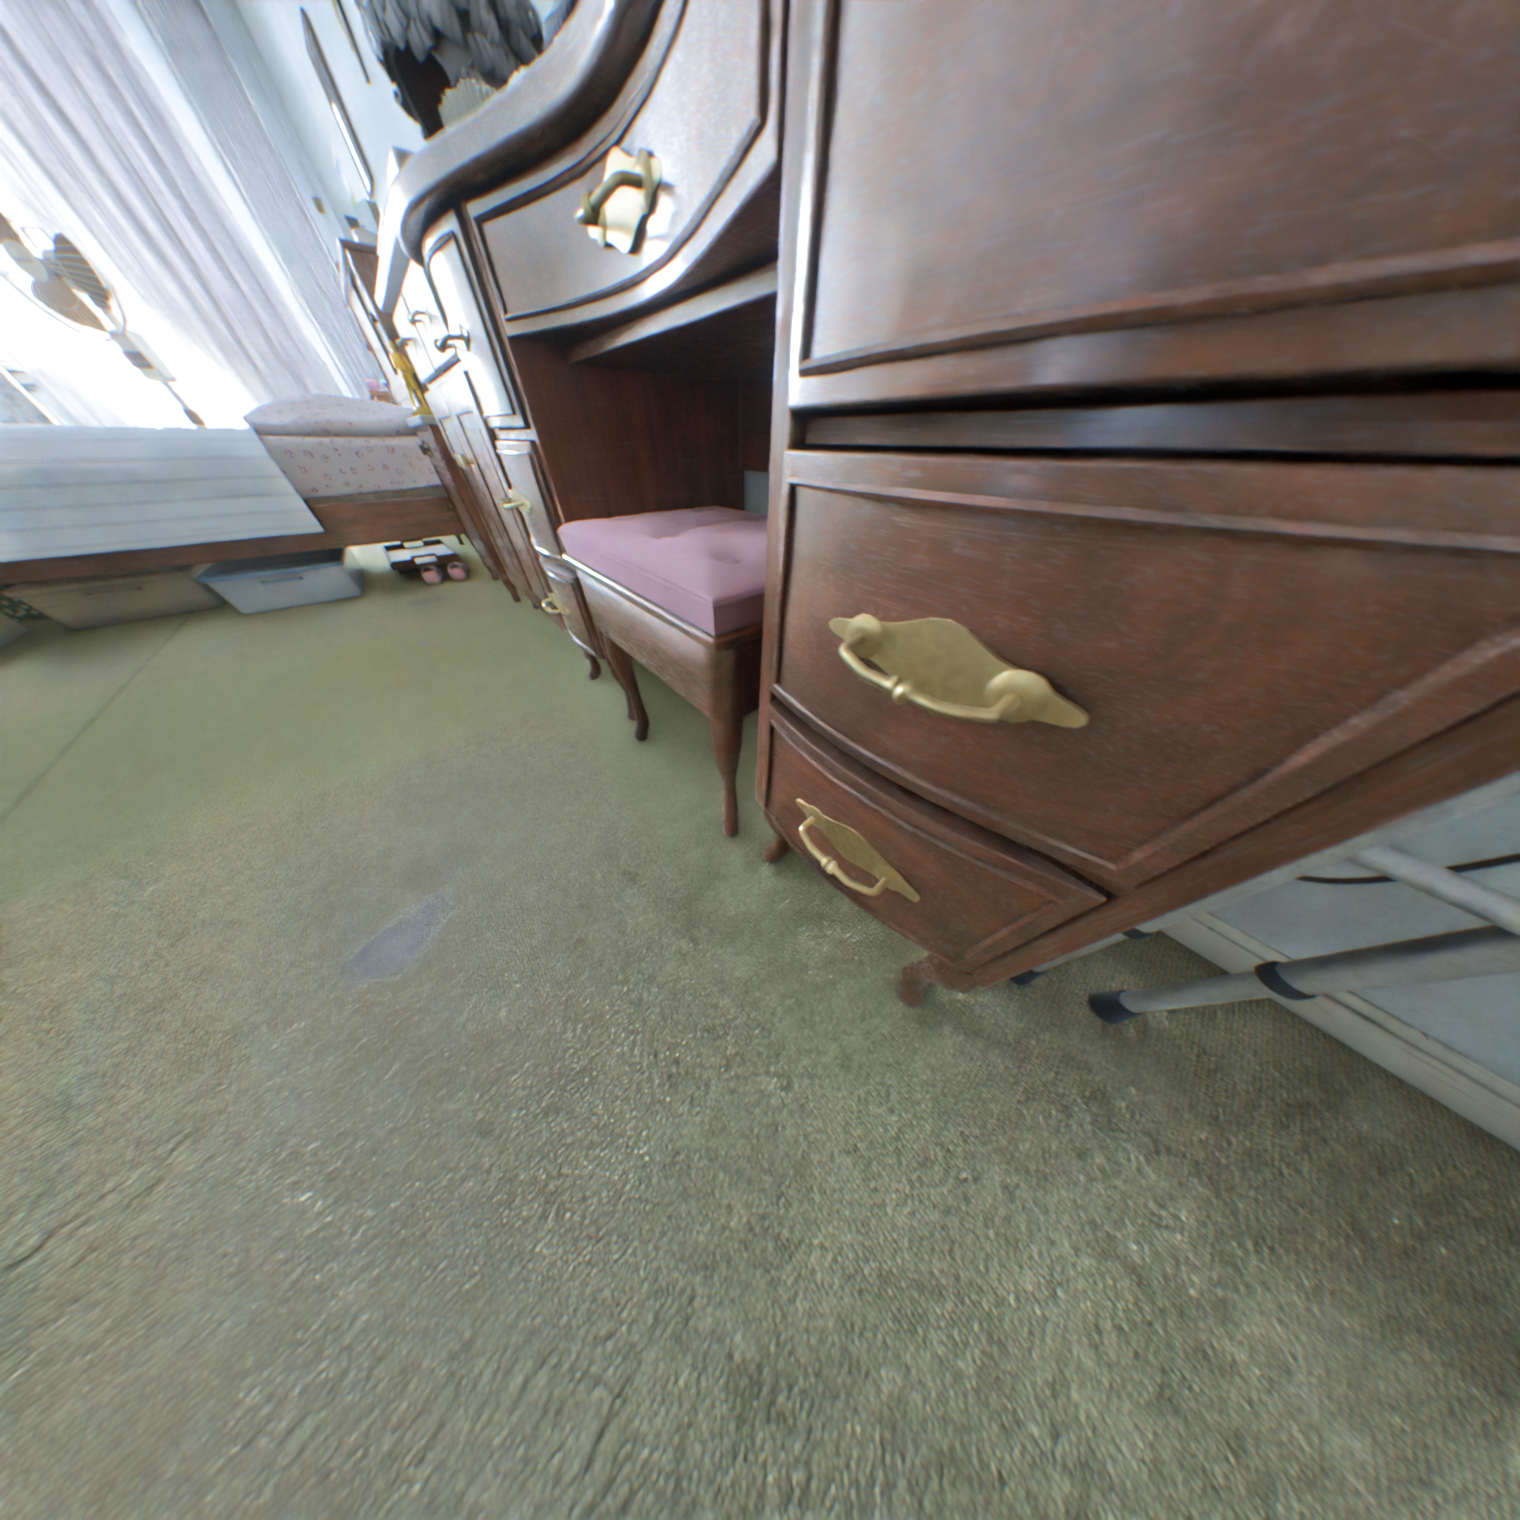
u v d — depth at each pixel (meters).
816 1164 0.346
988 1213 0.324
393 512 1.462
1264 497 0.094
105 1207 0.324
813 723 0.273
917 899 0.271
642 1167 0.344
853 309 0.140
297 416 1.239
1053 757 0.162
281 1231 0.315
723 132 0.177
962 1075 0.395
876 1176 0.340
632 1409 0.258
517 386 0.462
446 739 0.829
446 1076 0.392
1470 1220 0.323
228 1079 0.389
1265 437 0.103
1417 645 0.093
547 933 0.506
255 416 1.216
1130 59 0.078
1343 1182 0.339
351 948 0.490
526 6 0.388
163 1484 0.239
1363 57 0.064
